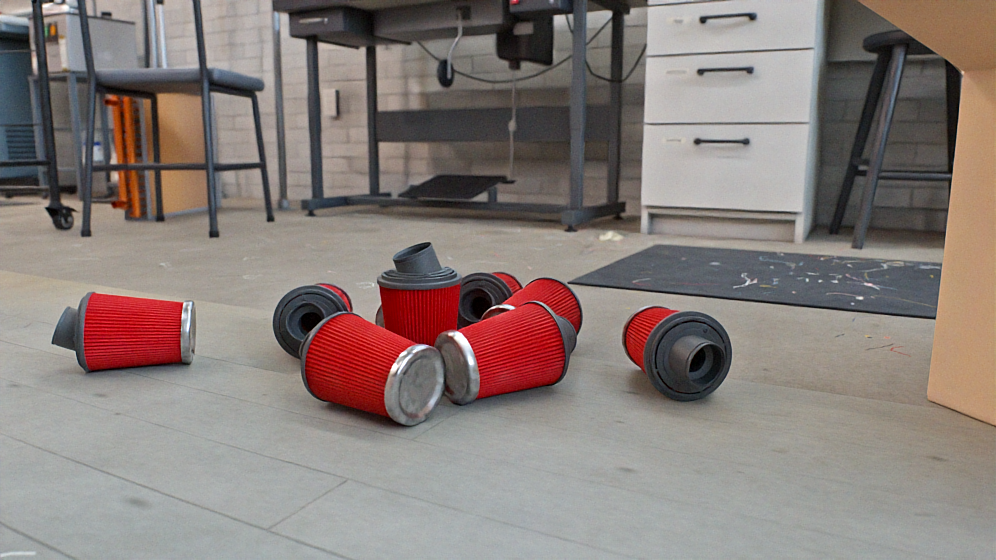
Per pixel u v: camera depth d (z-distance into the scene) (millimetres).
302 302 788
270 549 432
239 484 516
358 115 3144
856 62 2203
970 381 642
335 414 655
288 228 2178
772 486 515
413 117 2742
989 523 458
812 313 1062
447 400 693
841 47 2164
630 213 2632
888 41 1716
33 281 1304
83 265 1485
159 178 2349
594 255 1638
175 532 450
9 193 3552
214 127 2905
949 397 665
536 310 710
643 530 456
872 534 448
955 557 420
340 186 3256
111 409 662
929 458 559
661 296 1184
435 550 433
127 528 453
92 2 3885
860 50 2141
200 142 2810
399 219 2456
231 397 698
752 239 1939
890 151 2199
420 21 2357
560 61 2663
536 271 1423
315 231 2100
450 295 724
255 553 427
